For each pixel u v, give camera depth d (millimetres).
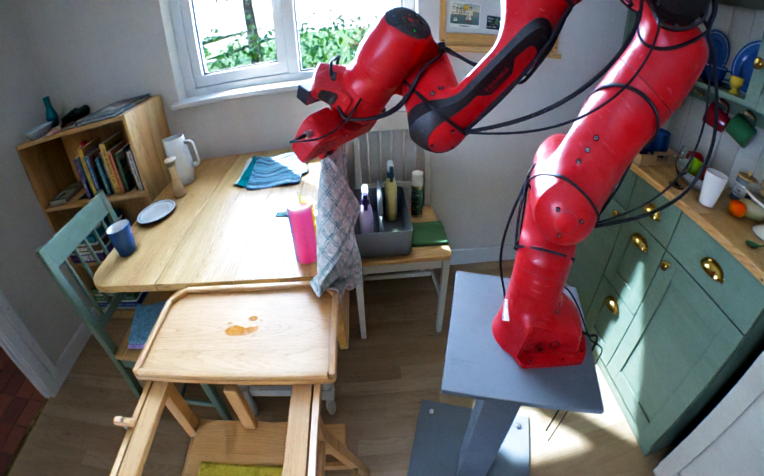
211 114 1479
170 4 1251
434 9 1306
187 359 642
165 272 870
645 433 1001
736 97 721
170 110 1442
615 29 1330
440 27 1332
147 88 1369
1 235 1049
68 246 864
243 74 1484
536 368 623
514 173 1747
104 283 836
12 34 1015
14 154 1116
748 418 591
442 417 1273
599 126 400
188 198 1228
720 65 869
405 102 493
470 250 1985
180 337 688
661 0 264
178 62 1391
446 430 1227
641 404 1051
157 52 1289
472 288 818
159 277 853
